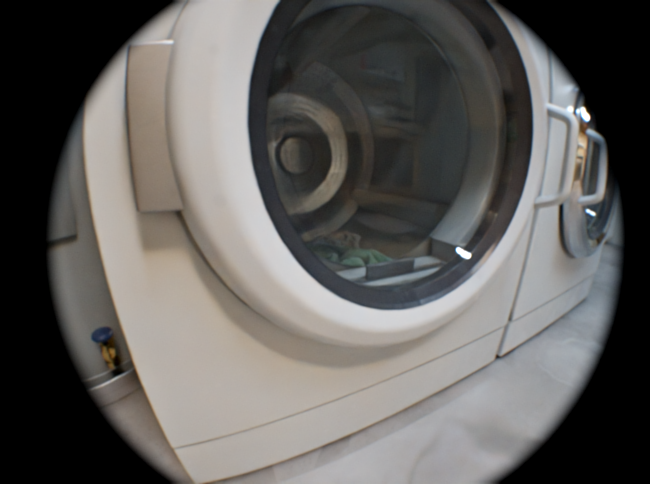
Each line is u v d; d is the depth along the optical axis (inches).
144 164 6.82
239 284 8.66
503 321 21.39
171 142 6.81
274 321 10.07
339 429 15.81
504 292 19.94
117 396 17.74
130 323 8.77
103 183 7.30
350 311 10.96
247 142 7.54
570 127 12.63
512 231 14.91
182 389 10.36
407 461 15.17
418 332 13.31
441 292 13.82
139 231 8.18
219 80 6.50
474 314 18.70
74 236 15.67
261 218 8.27
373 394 16.20
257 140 7.94
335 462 15.21
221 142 6.99
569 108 18.07
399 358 16.12
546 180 18.57
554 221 21.03
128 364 20.25
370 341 11.93
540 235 20.34
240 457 12.96
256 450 13.30
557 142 18.11
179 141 6.70
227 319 10.44
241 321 10.74
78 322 16.37
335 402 14.84
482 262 14.66
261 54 7.14
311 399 13.81
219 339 10.52
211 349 10.48
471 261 14.72
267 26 6.83
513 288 20.51
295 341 12.23
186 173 6.99
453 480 13.54
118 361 17.40
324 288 10.20
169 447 15.02
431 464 14.83
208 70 6.32
